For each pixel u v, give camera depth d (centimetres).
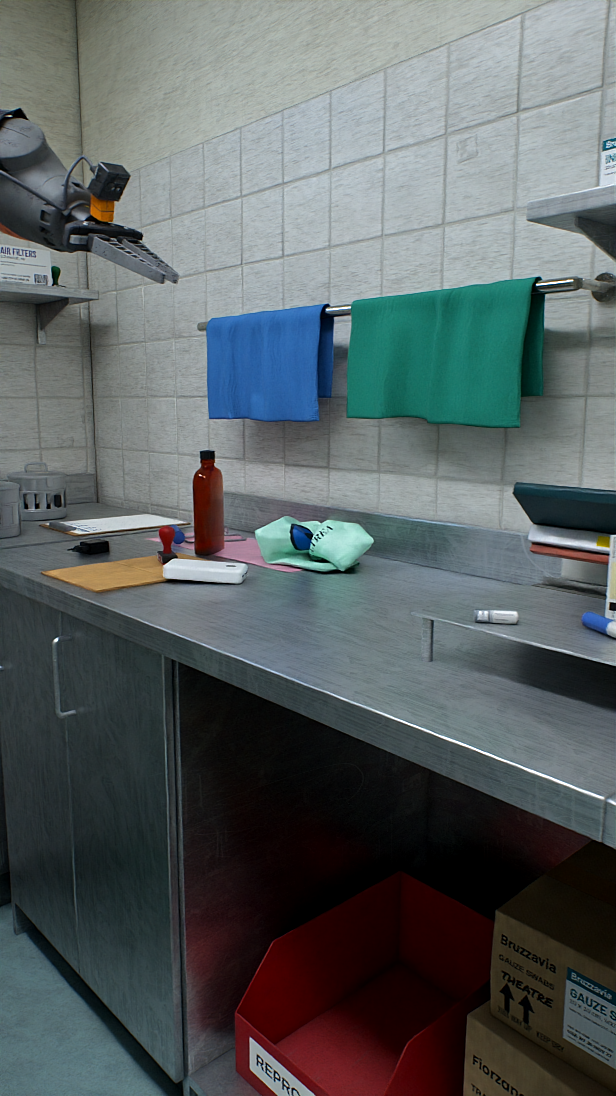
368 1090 132.7
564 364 136.5
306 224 178.6
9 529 194.1
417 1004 151.6
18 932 192.3
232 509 207.4
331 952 148.9
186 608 128.5
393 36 155.3
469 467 153.4
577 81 129.2
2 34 228.8
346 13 163.3
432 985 156.6
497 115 140.5
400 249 159.8
